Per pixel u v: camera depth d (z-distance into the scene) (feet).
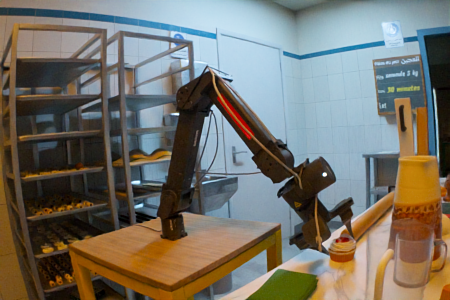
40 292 3.569
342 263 2.187
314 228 1.986
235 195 9.588
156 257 2.260
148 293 1.931
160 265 2.102
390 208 3.511
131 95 4.841
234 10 9.576
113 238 2.749
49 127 5.657
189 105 2.394
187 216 3.501
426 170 1.904
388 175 10.357
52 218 5.673
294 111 11.929
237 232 2.797
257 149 2.229
